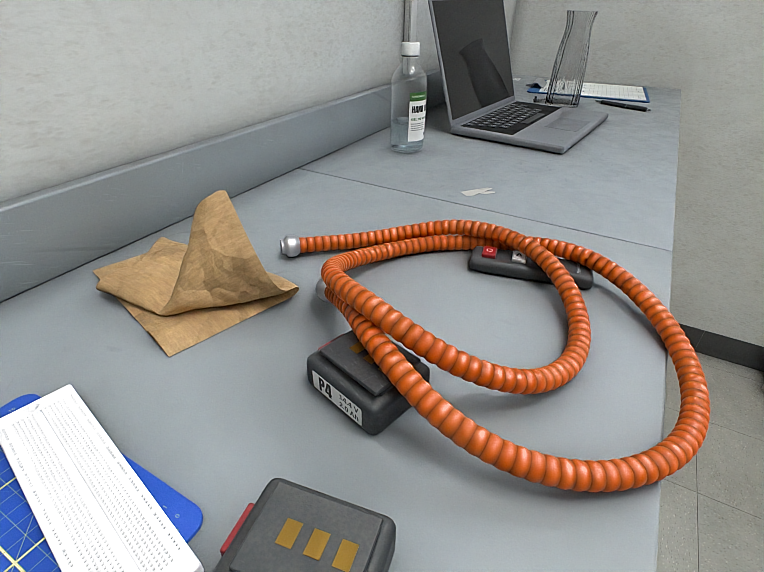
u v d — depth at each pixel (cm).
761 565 108.6
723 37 126.2
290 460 27.2
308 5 65.5
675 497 122.9
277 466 26.9
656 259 48.2
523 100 116.8
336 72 75.7
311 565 19.1
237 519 24.2
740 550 111.4
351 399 28.3
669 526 116.2
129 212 48.4
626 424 29.8
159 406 30.6
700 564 108.6
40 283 42.7
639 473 24.8
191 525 23.6
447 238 48.4
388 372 27.3
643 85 140.8
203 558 22.5
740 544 112.6
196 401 31.0
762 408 149.6
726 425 143.5
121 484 24.6
